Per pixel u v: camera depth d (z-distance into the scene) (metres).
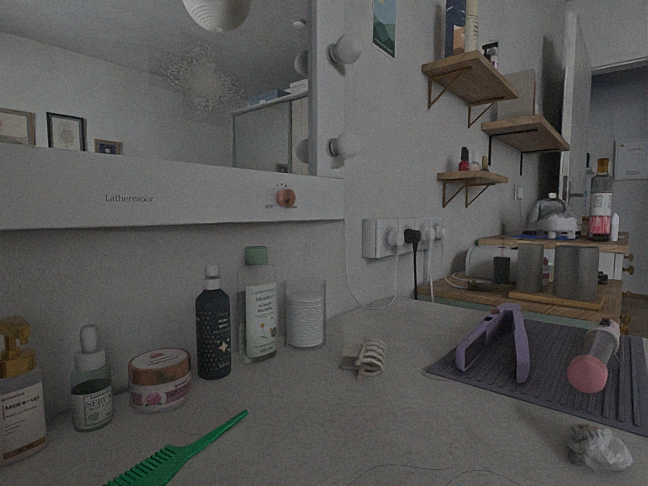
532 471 0.287
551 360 0.489
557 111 2.714
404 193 0.949
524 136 1.503
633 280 3.964
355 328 0.636
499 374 0.451
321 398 0.399
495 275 1.005
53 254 0.375
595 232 1.230
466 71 0.976
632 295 3.967
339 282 0.753
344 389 0.419
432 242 0.921
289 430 0.341
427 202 1.059
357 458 0.302
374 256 0.787
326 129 0.627
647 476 0.281
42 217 0.330
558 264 0.803
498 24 1.491
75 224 0.350
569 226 1.267
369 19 0.786
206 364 0.438
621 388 0.412
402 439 0.327
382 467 0.292
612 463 0.273
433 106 1.056
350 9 0.733
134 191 0.390
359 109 0.775
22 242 0.355
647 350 0.534
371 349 0.474
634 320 3.176
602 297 0.800
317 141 0.613
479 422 0.353
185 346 0.494
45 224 0.332
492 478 0.279
